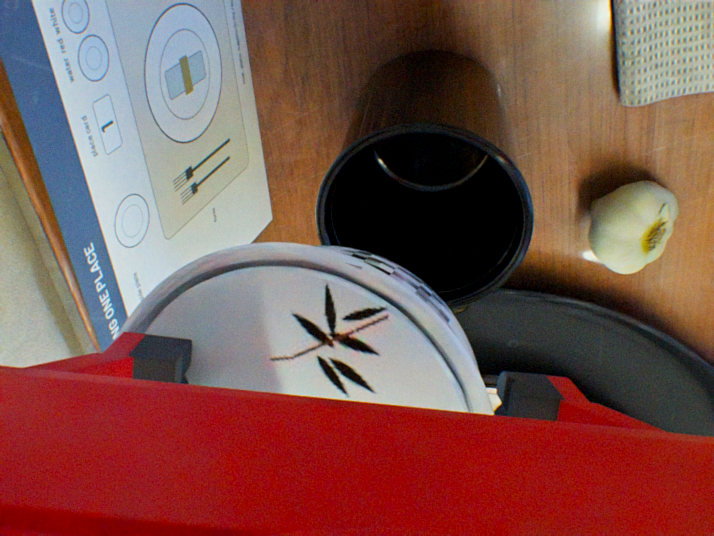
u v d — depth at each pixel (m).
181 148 0.321
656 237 0.353
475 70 0.334
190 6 0.311
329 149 0.386
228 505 0.076
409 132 0.268
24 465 0.079
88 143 0.265
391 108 0.294
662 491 0.090
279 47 0.358
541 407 0.143
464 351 0.145
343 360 0.147
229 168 0.362
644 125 0.356
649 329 0.396
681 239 0.389
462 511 0.080
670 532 0.081
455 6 0.336
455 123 0.276
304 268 0.150
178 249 0.331
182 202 0.328
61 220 0.258
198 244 0.346
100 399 0.097
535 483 0.088
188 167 0.328
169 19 0.299
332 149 0.386
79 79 0.256
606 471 0.093
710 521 0.084
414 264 0.332
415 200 0.381
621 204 0.347
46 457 0.081
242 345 0.152
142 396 0.099
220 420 0.095
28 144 0.369
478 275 0.310
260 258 0.152
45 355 0.412
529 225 0.283
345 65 0.359
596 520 0.081
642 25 0.316
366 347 0.146
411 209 0.372
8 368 0.105
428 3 0.337
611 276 0.408
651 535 0.080
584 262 0.405
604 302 0.418
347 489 0.082
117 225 0.288
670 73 0.327
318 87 0.368
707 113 0.349
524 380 0.152
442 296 0.313
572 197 0.384
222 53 0.341
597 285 0.413
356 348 0.146
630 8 0.312
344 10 0.344
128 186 0.291
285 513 0.076
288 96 0.372
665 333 0.425
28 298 0.399
